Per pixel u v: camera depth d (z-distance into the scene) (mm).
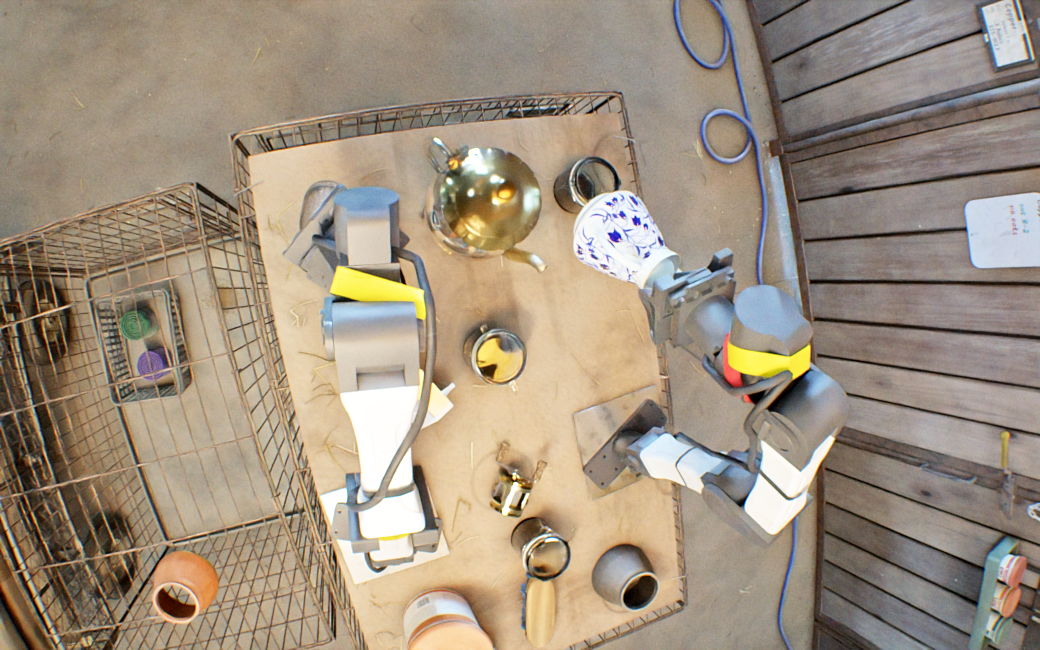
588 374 1012
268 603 1587
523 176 716
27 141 1252
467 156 701
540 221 963
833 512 2222
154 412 1438
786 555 2290
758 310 432
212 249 1469
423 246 903
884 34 1459
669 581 1113
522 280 960
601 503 1041
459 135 908
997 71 1114
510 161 714
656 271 628
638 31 1866
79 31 1271
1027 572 1255
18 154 1246
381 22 1583
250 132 812
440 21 1642
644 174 1905
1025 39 994
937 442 1575
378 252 423
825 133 1851
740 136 2035
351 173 857
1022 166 1106
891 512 1877
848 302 1889
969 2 1124
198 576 796
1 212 1242
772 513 564
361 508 461
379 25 1582
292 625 1615
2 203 1241
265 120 1501
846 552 2156
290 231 833
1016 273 1198
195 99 1425
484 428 956
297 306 842
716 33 1978
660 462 831
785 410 438
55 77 1262
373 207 416
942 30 1250
